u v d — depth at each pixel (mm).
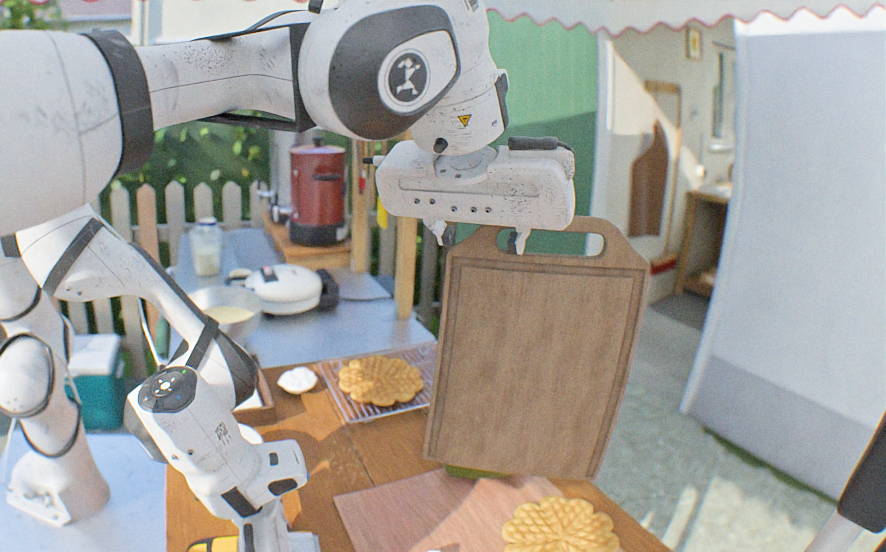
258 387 848
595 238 2398
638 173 2430
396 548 450
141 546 568
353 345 1028
